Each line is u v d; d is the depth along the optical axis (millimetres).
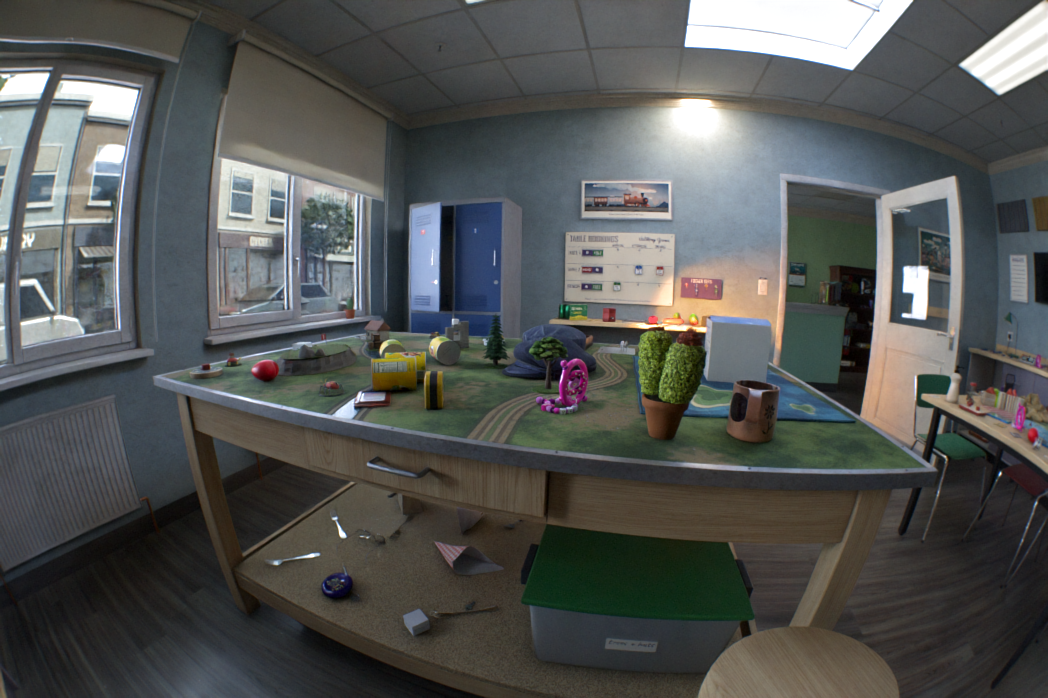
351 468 735
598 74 2463
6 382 577
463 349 1473
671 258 2888
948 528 1223
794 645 394
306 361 1020
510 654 851
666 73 2331
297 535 1276
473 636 909
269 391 830
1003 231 1676
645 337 632
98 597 771
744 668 379
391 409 750
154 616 859
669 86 2517
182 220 1503
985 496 1117
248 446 860
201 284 1671
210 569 1229
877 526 472
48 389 855
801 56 1729
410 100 2898
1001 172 1476
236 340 1844
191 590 1074
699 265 2854
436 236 2798
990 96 802
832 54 1646
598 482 613
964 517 1237
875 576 1137
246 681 769
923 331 1908
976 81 813
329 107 2244
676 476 514
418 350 1456
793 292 5882
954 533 1158
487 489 651
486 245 2840
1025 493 1013
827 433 600
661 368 614
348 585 1020
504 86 2712
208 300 1757
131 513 1236
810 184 2488
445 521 1477
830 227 5496
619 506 609
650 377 625
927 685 439
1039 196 903
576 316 2936
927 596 869
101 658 499
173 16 956
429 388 749
